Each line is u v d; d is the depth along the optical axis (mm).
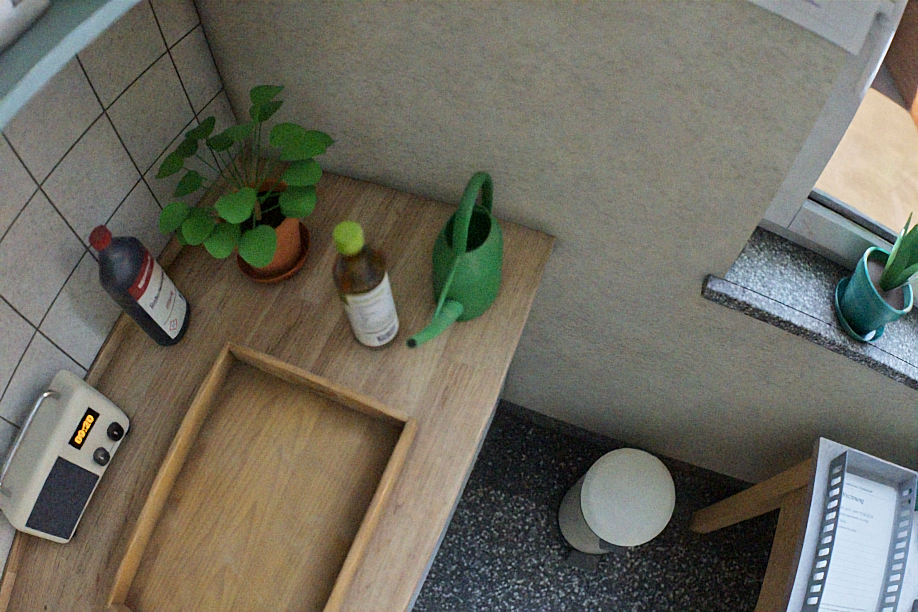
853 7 311
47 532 534
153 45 619
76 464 583
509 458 1584
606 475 1175
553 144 690
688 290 822
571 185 743
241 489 655
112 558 601
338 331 780
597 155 673
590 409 1386
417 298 804
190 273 844
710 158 587
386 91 720
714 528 1329
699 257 746
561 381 1309
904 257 542
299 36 672
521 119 674
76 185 590
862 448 959
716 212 657
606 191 723
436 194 887
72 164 567
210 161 874
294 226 759
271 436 693
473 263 689
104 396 678
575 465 1563
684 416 1204
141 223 757
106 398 673
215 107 825
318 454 680
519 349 1252
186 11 646
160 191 775
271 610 574
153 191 759
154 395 734
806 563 707
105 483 660
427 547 626
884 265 651
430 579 1408
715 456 1331
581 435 1576
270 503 647
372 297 641
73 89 512
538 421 1612
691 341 937
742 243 679
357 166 901
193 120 786
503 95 650
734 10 404
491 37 575
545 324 1108
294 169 666
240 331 785
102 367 746
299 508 644
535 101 638
